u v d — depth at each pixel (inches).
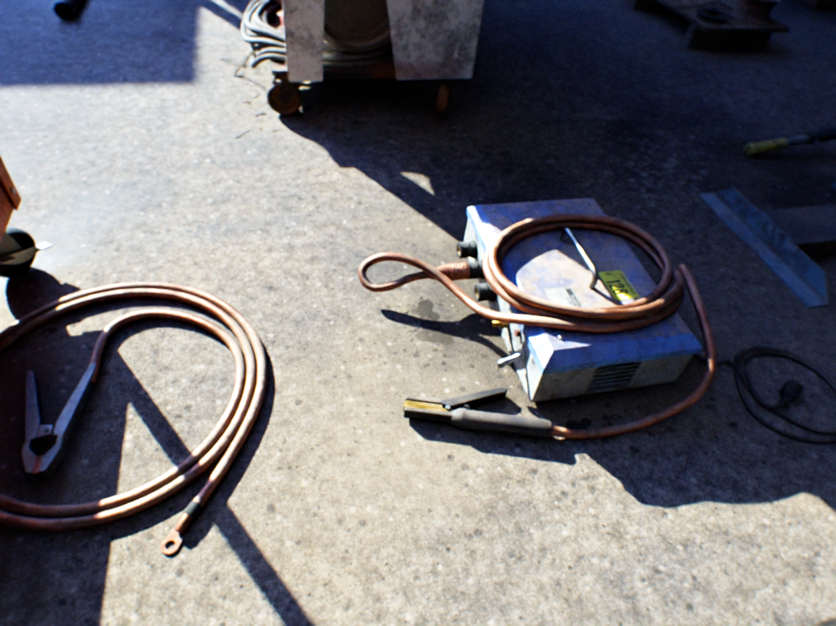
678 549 33.74
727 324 47.74
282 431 36.93
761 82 85.62
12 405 36.54
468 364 42.23
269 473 34.82
